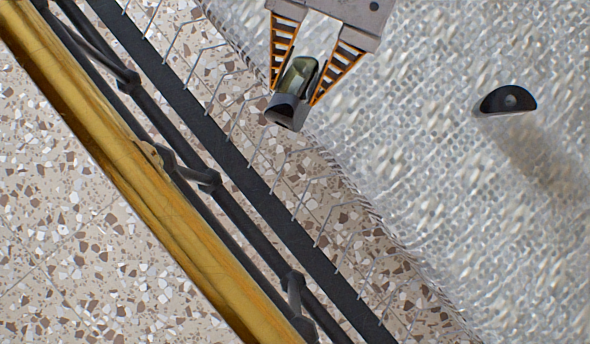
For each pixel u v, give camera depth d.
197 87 1.326
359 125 0.787
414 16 0.780
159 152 0.510
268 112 0.588
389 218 0.799
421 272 0.828
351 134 0.782
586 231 0.773
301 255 0.985
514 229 0.771
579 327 0.769
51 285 1.314
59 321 1.312
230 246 0.513
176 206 0.396
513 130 0.776
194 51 1.328
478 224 0.772
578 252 0.781
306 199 1.321
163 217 0.393
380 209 0.843
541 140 0.784
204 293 0.397
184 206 0.399
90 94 0.399
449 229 0.775
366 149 0.790
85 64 0.517
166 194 0.396
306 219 1.320
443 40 0.779
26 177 1.320
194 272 0.394
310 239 0.986
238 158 0.988
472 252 0.774
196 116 0.990
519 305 0.779
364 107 0.777
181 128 1.324
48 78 0.396
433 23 0.788
